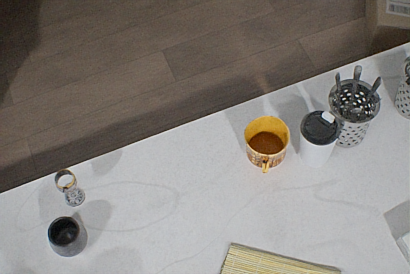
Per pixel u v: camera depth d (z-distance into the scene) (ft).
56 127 8.139
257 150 4.637
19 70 8.629
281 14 8.903
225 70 8.460
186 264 4.261
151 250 4.321
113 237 4.378
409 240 4.108
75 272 4.260
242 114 4.823
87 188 4.572
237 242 4.324
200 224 4.401
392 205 4.402
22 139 8.074
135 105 8.249
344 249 4.261
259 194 4.493
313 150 4.268
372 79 4.934
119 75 8.498
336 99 4.197
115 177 4.607
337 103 4.256
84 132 8.083
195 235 4.362
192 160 4.649
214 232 4.367
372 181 4.501
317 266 4.187
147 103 8.256
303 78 8.346
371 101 4.428
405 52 5.054
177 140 4.737
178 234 4.371
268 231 4.353
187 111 8.169
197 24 8.872
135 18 8.981
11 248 4.362
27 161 7.910
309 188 4.498
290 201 4.456
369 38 8.265
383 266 4.185
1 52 8.808
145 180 4.585
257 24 8.828
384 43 7.987
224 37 8.736
